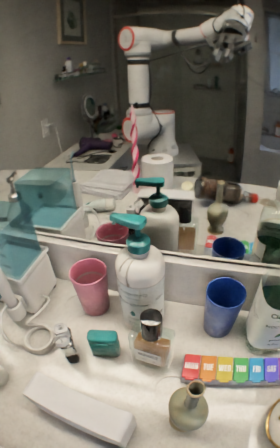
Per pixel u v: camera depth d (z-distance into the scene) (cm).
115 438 23.3
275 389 32.2
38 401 26.8
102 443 27.5
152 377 37.1
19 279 42.8
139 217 35.5
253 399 31.7
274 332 34.1
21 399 32.4
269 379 31.8
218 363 35.7
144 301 39.1
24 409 30.9
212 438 27.3
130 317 42.2
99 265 47.2
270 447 23.8
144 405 33.0
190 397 22.9
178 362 39.1
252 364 34.7
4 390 33.2
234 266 42.6
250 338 37.9
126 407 32.8
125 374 37.7
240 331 42.9
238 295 41.3
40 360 39.2
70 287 53.8
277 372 32.5
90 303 45.0
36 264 45.7
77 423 24.8
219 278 41.7
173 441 27.6
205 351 40.4
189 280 45.6
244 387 33.8
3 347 40.6
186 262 44.1
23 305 43.7
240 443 25.7
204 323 43.2
